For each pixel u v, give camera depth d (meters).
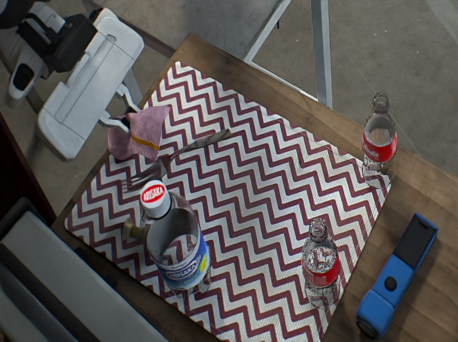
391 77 2.143
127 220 0.954
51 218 1.460
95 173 1.033
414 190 0.982
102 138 2.098
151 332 0.749
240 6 1.294
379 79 2.142
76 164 2.055
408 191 0.982
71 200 1.012
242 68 1.118
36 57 0.911
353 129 1.043
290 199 0.985
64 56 0.866
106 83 0.974
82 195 1.012
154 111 0.985
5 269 0.799
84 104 0.952
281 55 2.219
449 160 1.976
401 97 2.101
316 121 1.055
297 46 2.234
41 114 0.912
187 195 1.000
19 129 2.137
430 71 2.145
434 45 2.197
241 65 1.122
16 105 0.921
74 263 0.797
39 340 0.752
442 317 0.885
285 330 0.887
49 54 0.867
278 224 0.966
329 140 1.036
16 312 0.771
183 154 1.037
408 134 2.031
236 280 0.927
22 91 0.900
